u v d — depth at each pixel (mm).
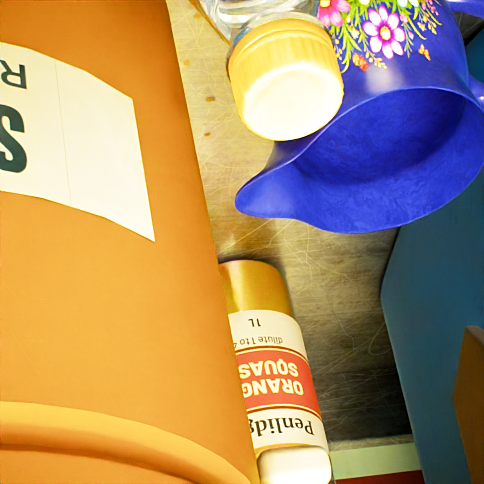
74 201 363
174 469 338
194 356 373
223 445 364
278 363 703
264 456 412
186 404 353
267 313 724
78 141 381
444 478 692
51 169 365
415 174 546
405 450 886
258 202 504
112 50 428
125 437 328
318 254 765
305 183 528
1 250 335
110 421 324
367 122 580
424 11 495
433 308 694
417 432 738
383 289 795
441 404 689
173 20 576
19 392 310
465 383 133
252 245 742
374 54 480
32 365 317
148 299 364
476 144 517
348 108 466
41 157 365
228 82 618
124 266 363
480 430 127
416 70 474
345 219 538
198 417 356
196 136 648
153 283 371
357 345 872
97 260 356
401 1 492
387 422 879
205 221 450
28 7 405
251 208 503
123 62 430
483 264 611
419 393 730
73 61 404
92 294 346
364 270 791
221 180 683
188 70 605
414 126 566
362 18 486
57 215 355
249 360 701
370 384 896
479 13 555
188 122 486
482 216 608
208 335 392
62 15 415
